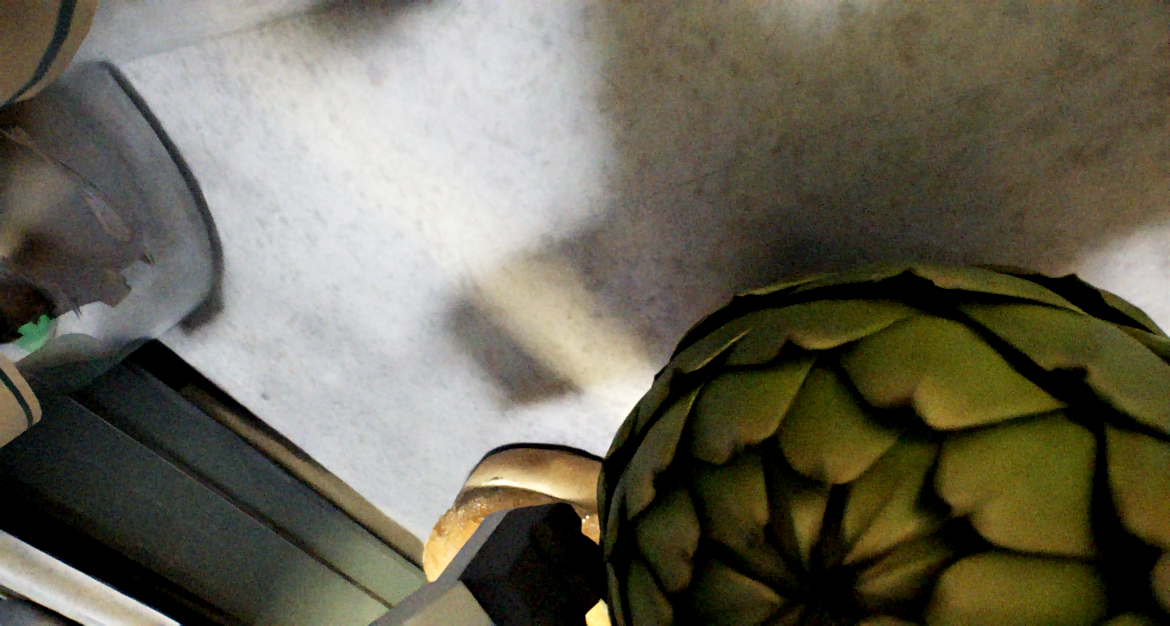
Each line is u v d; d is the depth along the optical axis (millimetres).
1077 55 69
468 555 73
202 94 120
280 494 228
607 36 85
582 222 111
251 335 187
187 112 125
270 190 134
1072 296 70
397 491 241
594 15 84
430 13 91
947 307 62
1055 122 75
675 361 70
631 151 97
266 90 113
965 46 72
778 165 91
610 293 122
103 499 184
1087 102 72
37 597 177
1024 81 73
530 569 67
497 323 141
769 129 87
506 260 125
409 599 69
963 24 71
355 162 119
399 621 65
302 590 224
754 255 104
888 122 81
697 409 57
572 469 162
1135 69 68
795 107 84
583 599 76
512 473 165
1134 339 52
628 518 60
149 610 182
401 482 233
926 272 54
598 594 78
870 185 88
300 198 132
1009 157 79
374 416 199
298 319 170
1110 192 78
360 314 158
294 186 130
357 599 240
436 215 122
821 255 99
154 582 199
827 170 89
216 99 119
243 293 170
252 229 147
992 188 83
